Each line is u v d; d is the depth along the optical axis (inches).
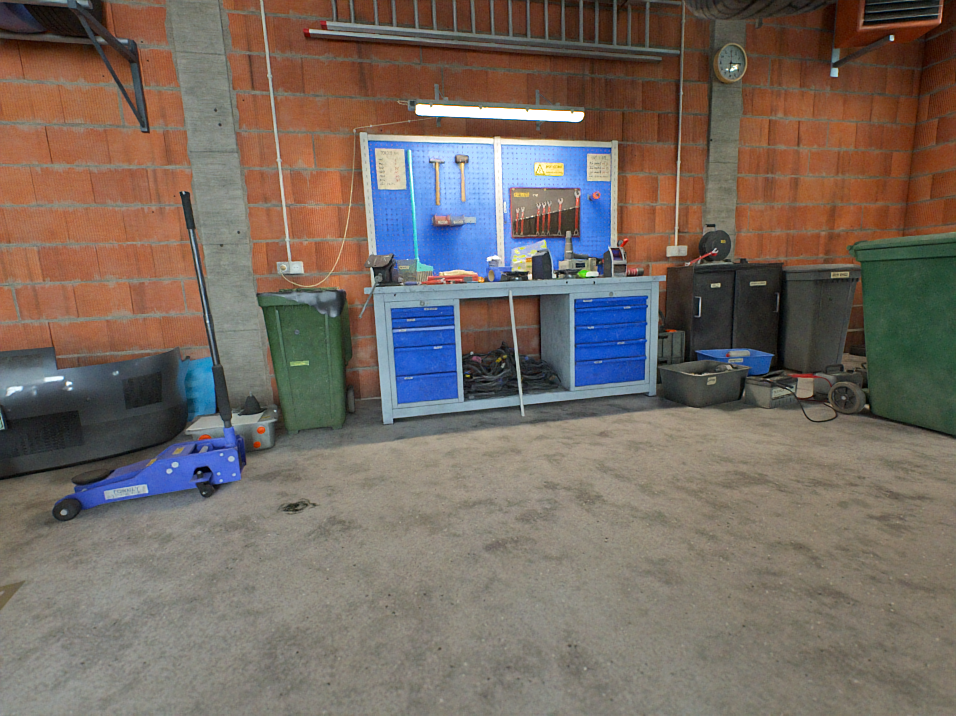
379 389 139.02
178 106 116.12
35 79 108.69
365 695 38.09
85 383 91.56
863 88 161.92
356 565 55.99
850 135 163.70
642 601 47.78
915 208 171.57
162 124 115.94
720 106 149.43
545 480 77.62
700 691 37.21
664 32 142.09
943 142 161.76
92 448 94.24
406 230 131.86
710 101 148.96
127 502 75.75
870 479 73.13
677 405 119.00
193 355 125.77
